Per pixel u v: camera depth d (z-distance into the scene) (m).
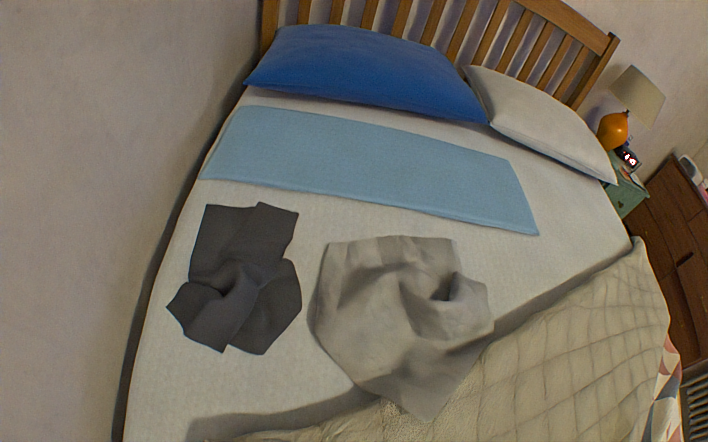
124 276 0.379
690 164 1.006
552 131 0.676
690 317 0.838
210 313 0.315
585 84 0.889
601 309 0.432
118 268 0.360
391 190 0.524
